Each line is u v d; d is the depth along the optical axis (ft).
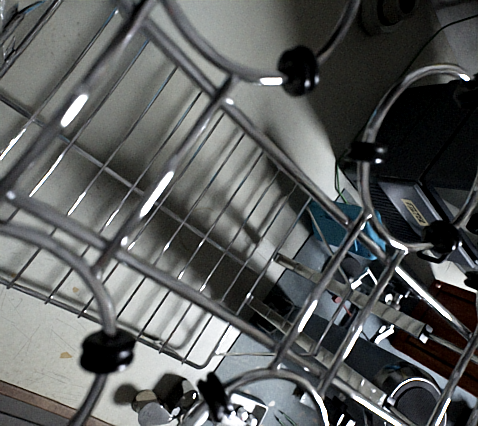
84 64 1.360
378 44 1.967
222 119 1.636
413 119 1.873
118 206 1.389
